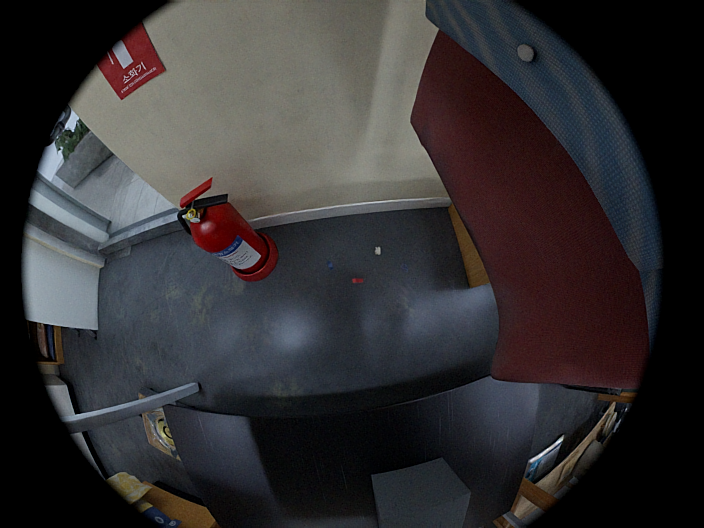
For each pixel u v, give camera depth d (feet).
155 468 1.661
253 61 0.740
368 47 0.760
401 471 1.361
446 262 2.678
